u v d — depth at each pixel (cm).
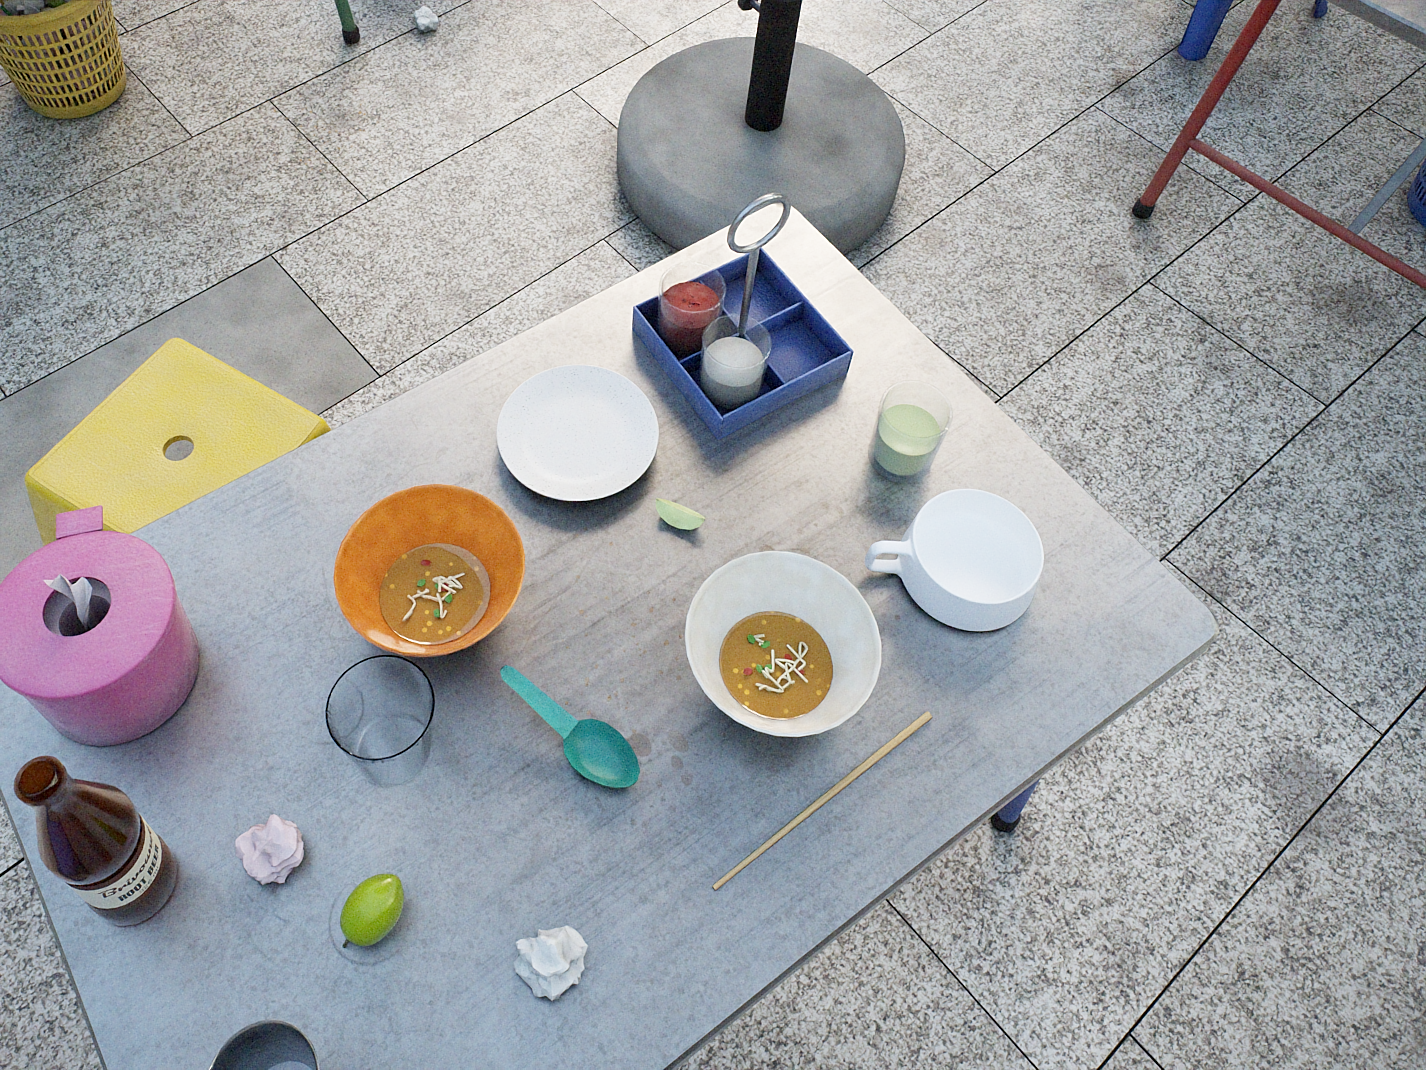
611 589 113.0
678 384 125.2
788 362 127.6
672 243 204.3
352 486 118.6
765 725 101.3
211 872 98.7
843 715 100.4
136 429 148.2
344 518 116.6
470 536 112.4
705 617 106.5
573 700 107.0
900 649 110.3
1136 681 109.2
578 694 107.3
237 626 110.3
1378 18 162.8
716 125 206.8
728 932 96.8
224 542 115.0
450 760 103.9
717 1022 93.4
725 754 104.6
